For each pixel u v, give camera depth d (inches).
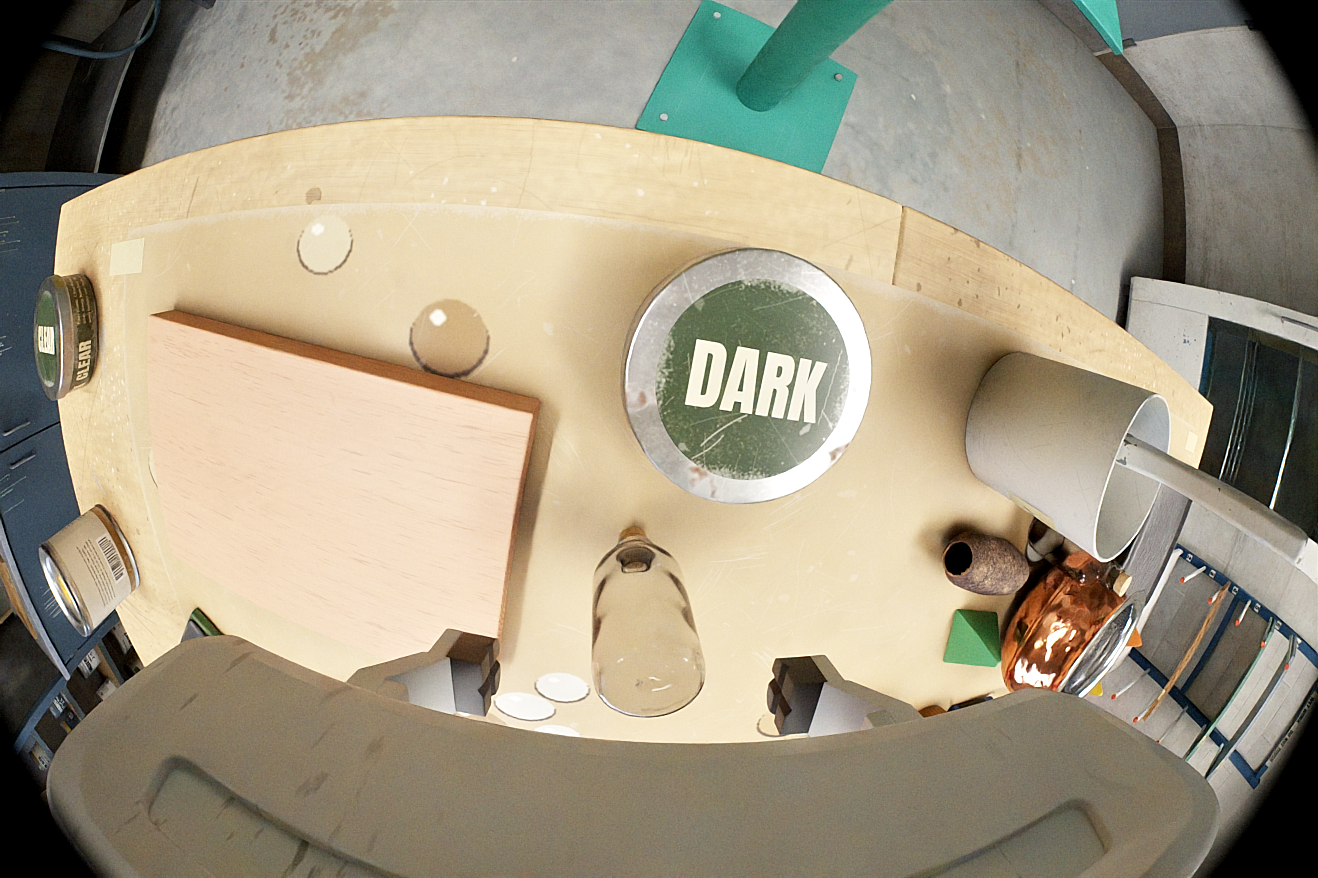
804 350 6.66
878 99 37.40
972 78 36.56
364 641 8.41
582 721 10.78
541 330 7.95
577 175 7.28
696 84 35.72
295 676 2.32
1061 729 2.00
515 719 10.60
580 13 32.69
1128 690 41.55
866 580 10.27
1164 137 36.33
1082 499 5.76
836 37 21.02
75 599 4.65
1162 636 38.35
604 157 7.23
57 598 4.41
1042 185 41.01
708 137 37.41
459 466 7.50
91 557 5.97
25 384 12.30
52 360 4.39
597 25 33.33
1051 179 40.80
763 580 9.88
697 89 35.89
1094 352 9.38
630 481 8.89
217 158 5.87
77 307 4.96
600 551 9.26
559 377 8.22
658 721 11.01
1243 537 25.09
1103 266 45.03
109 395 6.72
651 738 11.23
